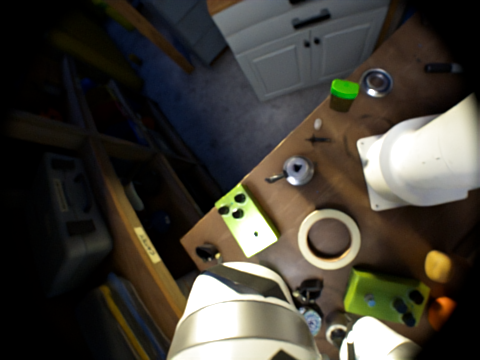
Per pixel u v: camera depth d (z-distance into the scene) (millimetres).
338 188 311
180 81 1635
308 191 330
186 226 837
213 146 1433
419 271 246
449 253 229
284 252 336
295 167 290
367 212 289
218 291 101
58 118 684
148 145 963
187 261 822
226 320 67
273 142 1259
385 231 275
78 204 471
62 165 491
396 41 281
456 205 232
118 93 1156
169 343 384
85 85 1208
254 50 817
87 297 386
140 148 852
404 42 275
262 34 727
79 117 653
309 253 298
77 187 505
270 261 344
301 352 57
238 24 660
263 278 96
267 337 60
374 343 144
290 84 1140
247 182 375
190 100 1564
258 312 71
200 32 1153
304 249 301
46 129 478
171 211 877
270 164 360
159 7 864
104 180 532
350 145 308
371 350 141
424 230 250
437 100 252
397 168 212
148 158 943
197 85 1552
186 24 1047
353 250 272
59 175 473
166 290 424
